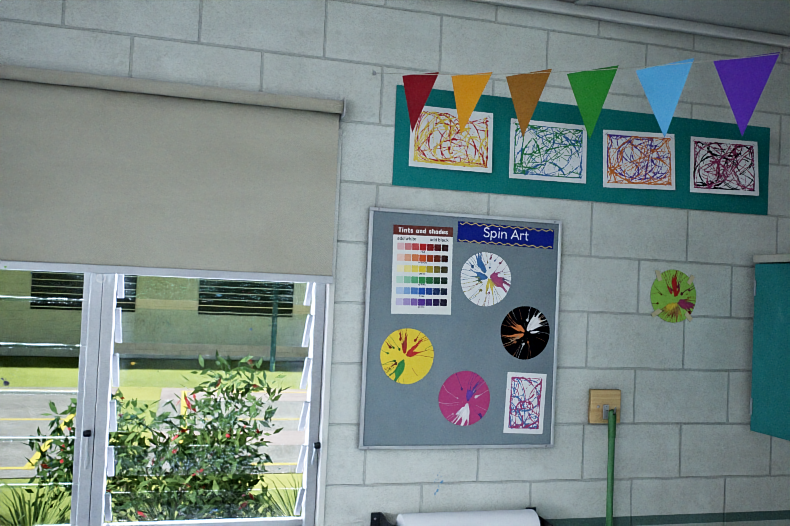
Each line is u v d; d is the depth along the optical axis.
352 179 2.564
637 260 2.837
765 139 2.990
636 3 2.740
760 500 2.956
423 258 2.609
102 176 2.341
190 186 2.408
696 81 2.917
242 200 2.449
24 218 2.283
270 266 2.468
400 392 2.580
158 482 4.772
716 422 2.912
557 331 2.730
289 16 2.520
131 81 2.331
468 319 2.647
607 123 2.813
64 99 2.317
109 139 2.348
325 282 2.508
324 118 2.522
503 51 2.714
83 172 2.327
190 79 2.434
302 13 2.531
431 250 2.617
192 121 2.413
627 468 2.810
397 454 2.587
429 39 2.643
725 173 2.937
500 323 2.678
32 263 2.281
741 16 2.820
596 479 2.777
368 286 2.555
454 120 2.659
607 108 2.816
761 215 2.981
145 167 2.374
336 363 2.539
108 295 2.401
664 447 2.852
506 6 2.720
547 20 2.760
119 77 2.329
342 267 2.550
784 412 2.728
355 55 2.575
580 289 2.774
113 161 2.350
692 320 2.893
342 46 2.564
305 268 2.497
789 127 3.023
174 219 2.394
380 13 2.600
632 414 2.820
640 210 2.844
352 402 2.550
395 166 2.601
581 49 2.793
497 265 2.678
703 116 2.922
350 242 2.558
